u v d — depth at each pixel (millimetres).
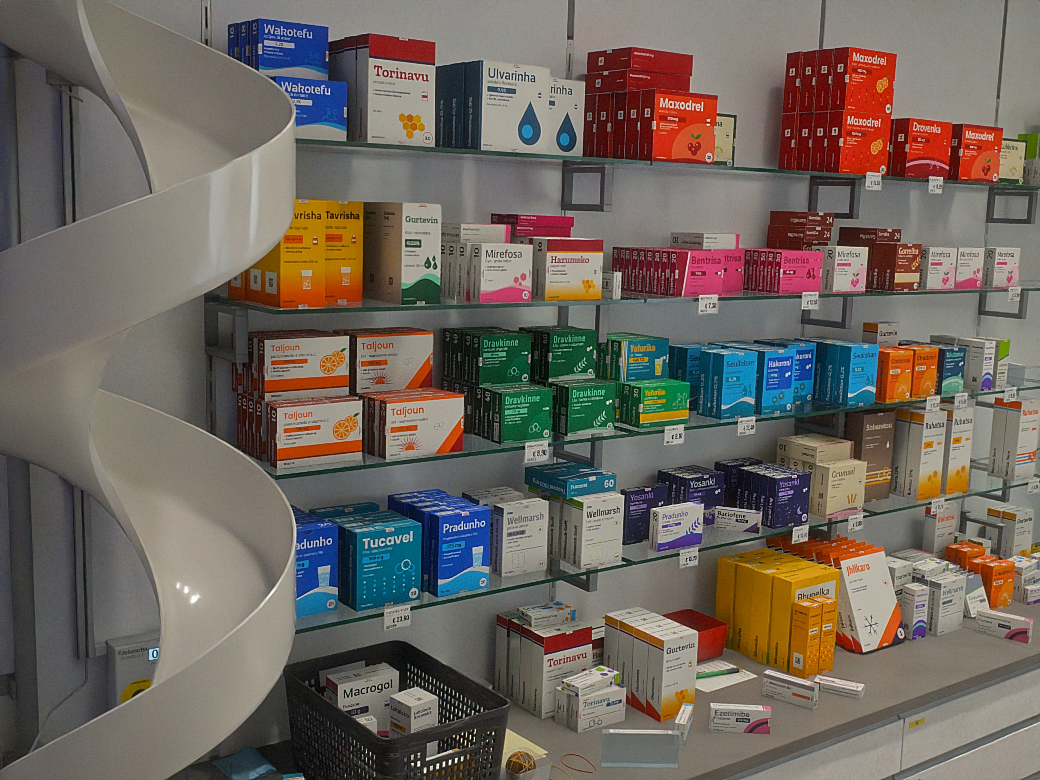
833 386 2470
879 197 2764
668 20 2308
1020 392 3237
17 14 1422
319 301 1705
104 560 1795
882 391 2527
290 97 1656
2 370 1274
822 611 2361
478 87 1812
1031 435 2898
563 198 2207
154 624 1856
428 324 2079
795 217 2440
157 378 1804
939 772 2384
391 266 1801
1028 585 2890
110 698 1810
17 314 1258
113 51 1614
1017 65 3017
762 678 2351
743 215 2506
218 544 1677
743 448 2607
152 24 1619
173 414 1827
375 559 1829
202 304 1830
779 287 2290
